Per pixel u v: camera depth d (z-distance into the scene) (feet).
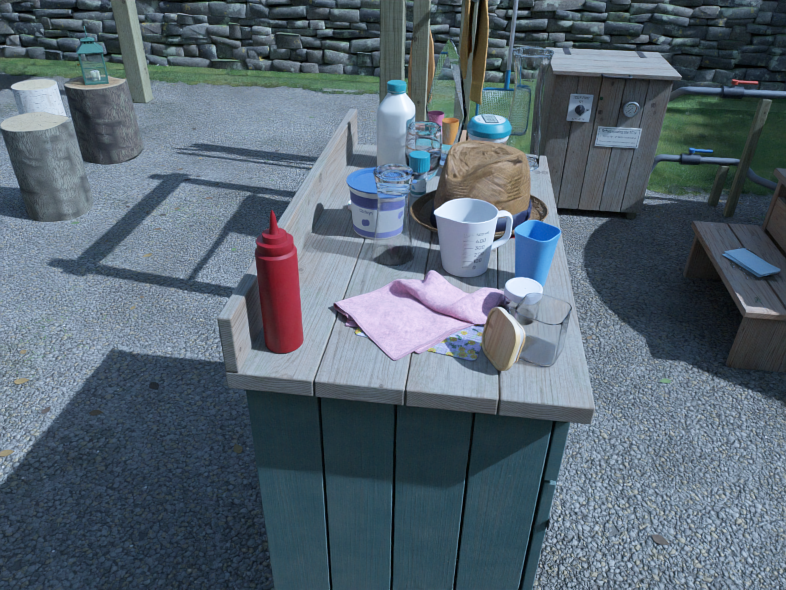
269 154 12.868
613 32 16.899
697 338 7.880
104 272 8.941
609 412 6.747
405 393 2.785
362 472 3.205
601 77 9.480
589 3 16.638
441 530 3.368
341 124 4.829
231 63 18.453
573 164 10.240
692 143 13.833
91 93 11.562
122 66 18.455
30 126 9.593
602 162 10.163
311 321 3.181
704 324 8.134
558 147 10.124
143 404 6.724
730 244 8.214
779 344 7.151
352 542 3.520
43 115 10.039
